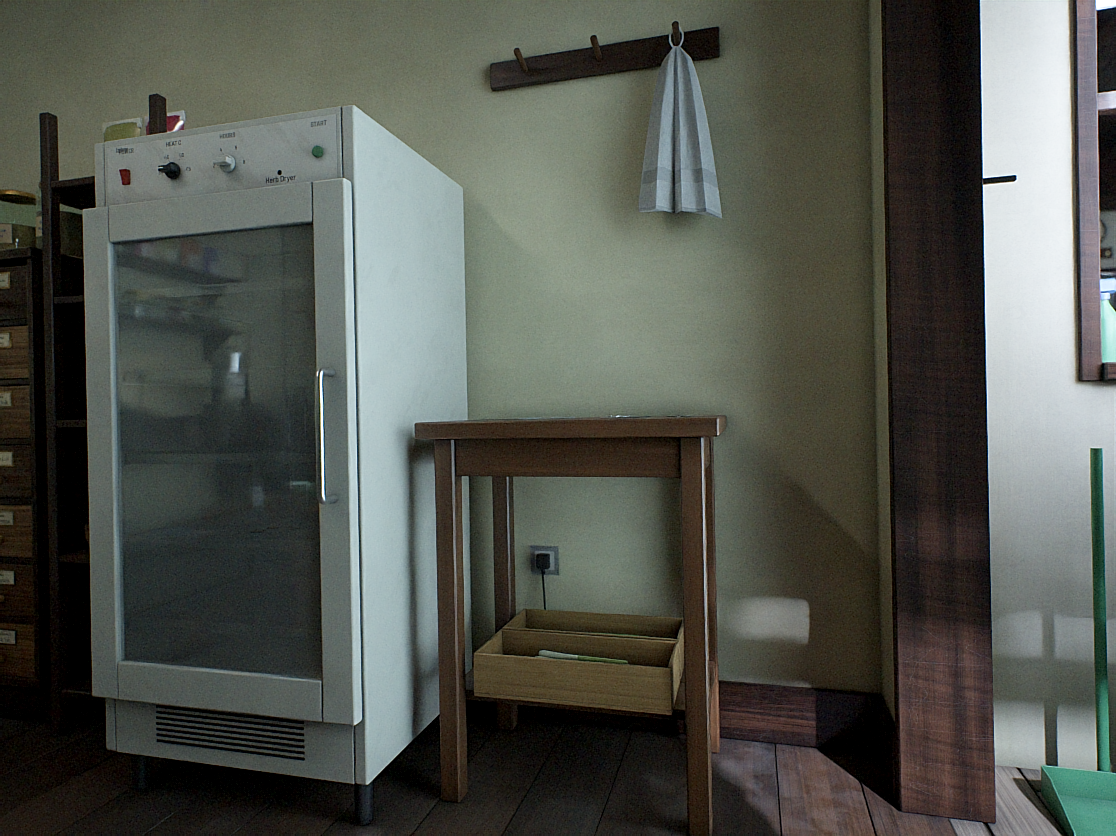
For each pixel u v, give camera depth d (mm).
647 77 1771
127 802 1490
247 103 2091
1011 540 1561
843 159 1649
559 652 1579
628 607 1792
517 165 1865
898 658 1395
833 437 1658
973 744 1360
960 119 1359
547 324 1846
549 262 1843
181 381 1566
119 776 1600
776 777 1540
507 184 1873
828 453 1661
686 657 1328
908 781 1391
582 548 1824
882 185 1500
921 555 1382
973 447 1357
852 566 1649
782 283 1687
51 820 1432
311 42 2031
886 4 1393
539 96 1848
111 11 2225
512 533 1803
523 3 1858
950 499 1368
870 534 1638
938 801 1377
